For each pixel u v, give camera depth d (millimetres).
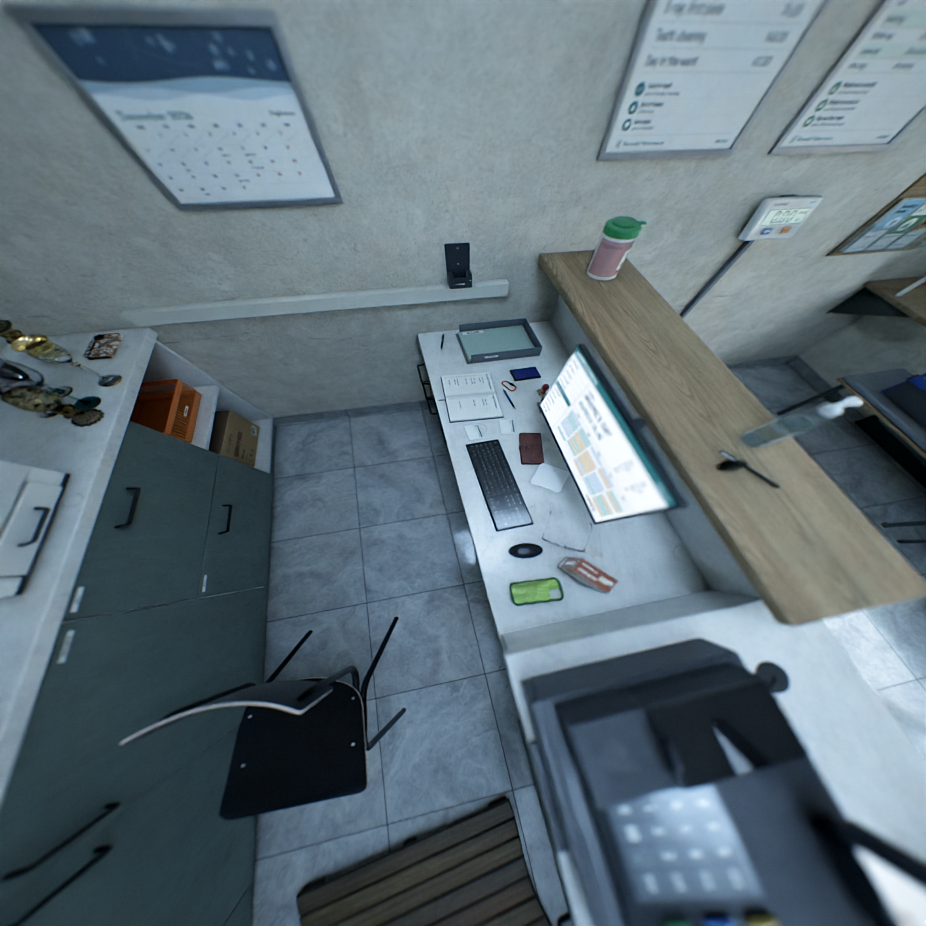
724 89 749
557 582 859
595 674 572
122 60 563
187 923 777
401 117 702
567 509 974
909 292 1534
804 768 431
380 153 757
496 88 684
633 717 455
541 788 516
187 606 993
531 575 873
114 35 538
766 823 408
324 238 925
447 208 904
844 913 370
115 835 689
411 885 1014
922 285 1569
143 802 753
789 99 794
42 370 995
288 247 932
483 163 813
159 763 806
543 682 577
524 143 787
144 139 663
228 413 1557
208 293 1030
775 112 816
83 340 1067
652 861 408
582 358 688
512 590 850
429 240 986
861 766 564
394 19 574
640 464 577
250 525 1384
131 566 862
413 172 806
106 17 518
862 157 969
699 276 1343
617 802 410
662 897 394
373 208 870
